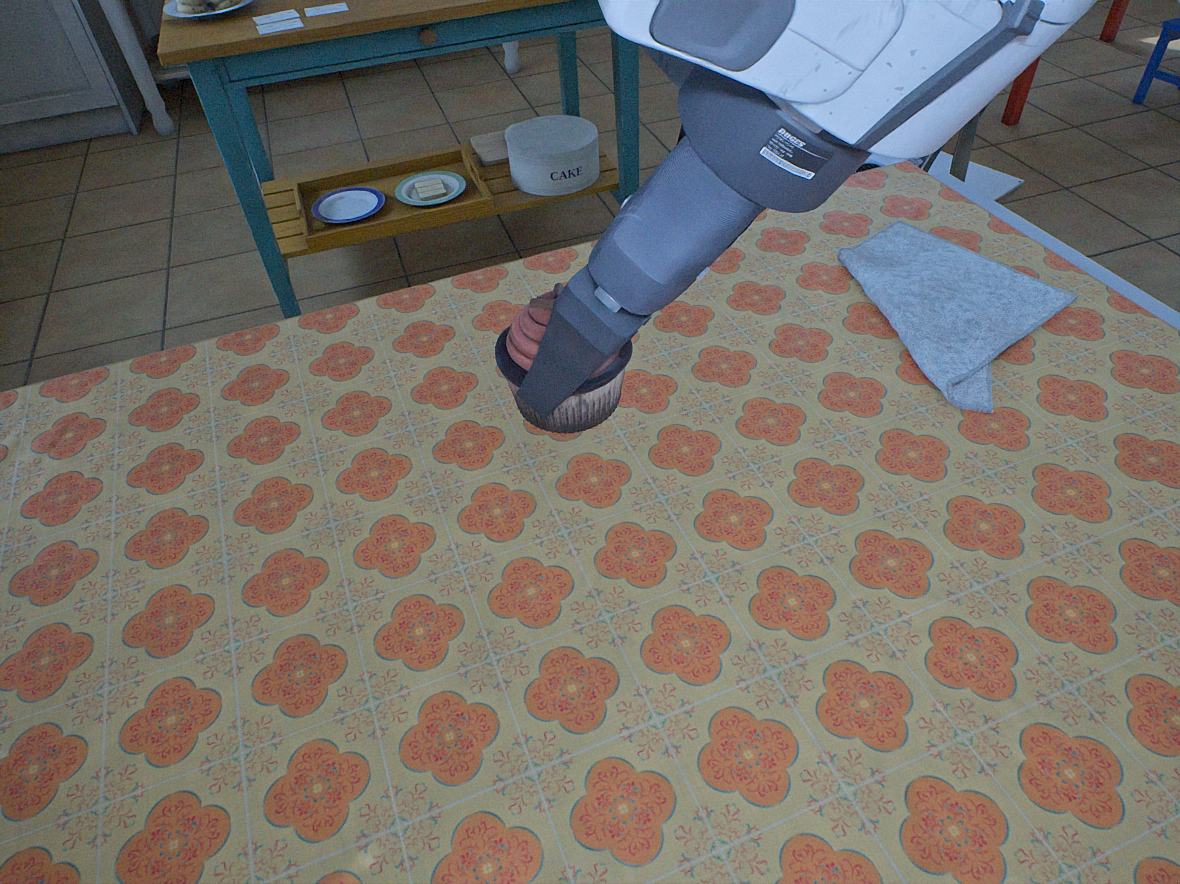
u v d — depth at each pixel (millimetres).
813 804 542
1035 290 939
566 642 641
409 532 731
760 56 194
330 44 1735
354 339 947
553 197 2211
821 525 712
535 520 733
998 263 982
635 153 2136
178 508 767
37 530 757
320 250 2063
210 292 2358
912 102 199
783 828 532
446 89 3394
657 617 653
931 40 187
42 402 893
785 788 550
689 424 813
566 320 276
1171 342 865
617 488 756
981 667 607
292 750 588
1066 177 2578
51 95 3040
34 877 534
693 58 195
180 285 2395
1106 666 602
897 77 196
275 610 677
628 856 524
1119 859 508
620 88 2005
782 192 247
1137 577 656
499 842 535
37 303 2364
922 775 552
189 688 629
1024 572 665
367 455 806
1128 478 732
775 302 956
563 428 388
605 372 366
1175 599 640
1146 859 507
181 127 3251
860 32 187
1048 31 190
